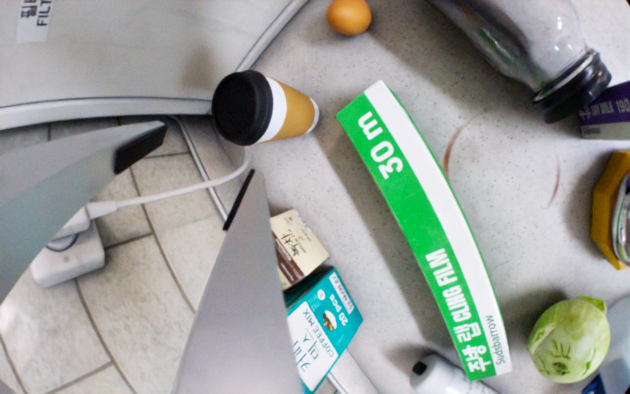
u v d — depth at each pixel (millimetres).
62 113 148
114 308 154
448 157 196
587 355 74
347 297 277
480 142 177
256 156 320
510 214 172
